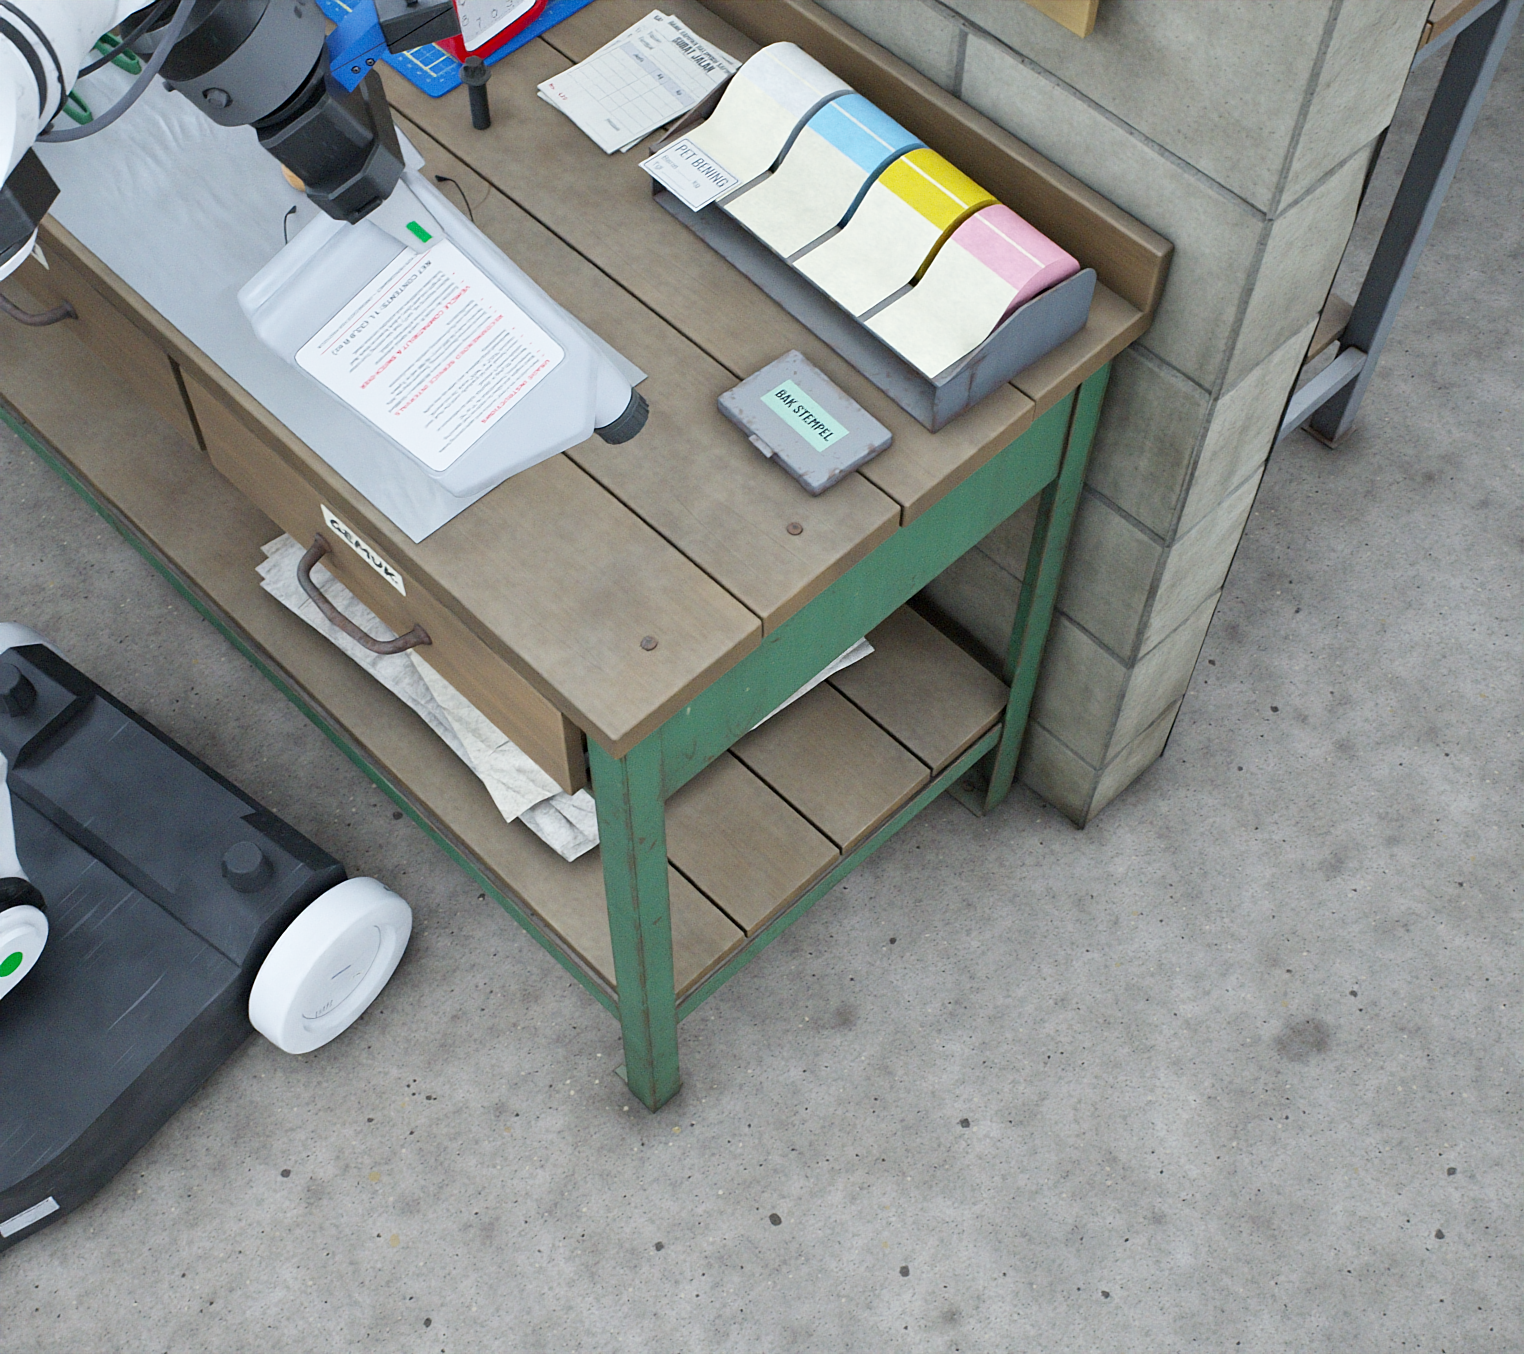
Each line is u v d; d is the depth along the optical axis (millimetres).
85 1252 2157
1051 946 2336
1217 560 2077
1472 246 2884
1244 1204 2183
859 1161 2207
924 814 2423
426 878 2380
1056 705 2264
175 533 2346
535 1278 2143
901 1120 2231
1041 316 1623
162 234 1745
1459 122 2228
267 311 1261
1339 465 2687
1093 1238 2165
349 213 1194
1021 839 2406
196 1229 2170
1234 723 2486
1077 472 1886
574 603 1554
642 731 1517
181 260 1730
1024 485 1822
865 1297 2133
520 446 1385
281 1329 2116
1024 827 2414
